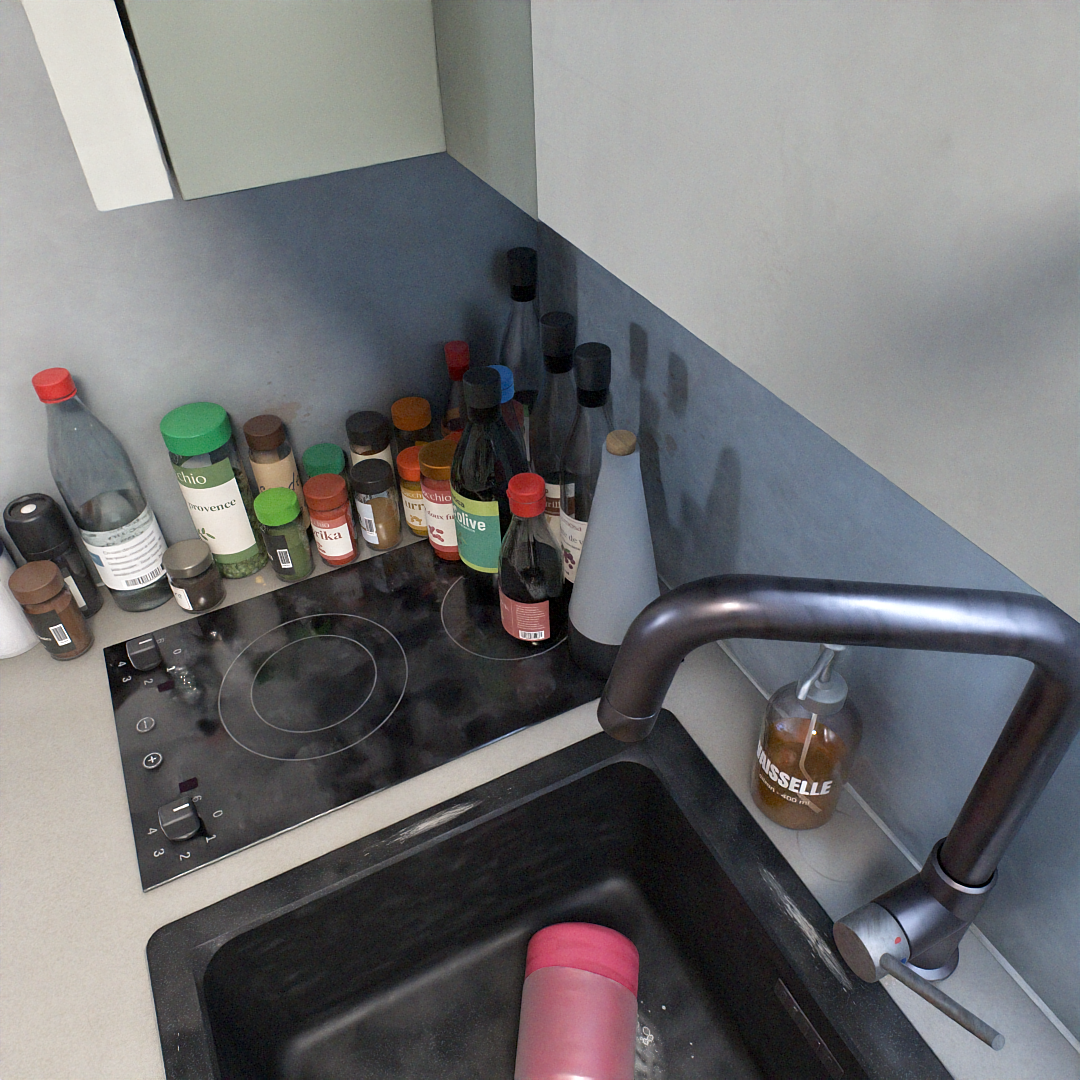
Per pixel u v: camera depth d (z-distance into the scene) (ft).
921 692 2.059
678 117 0.495
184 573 2.926
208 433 2.796
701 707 2.692
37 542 2.797
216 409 2.889
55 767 2.597
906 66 0.351
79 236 2.502
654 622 1.413
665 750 2.556
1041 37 0.300
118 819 2.461
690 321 0.551
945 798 2.103
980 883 1.835
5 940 2.211
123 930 2.222
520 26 0.634
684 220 0.522
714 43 0.449
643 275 0.584
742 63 0.435
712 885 2.380
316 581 3.144
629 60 0.520
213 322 2.818
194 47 0.709
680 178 0.512
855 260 0.409
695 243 0.519
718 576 1.405
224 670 2.843
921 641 1.366
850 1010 2.011
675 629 1.392
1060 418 0.339
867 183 0.388
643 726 1.554
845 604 1.358
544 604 2.736
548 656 2.847
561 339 2.596
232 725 2.677
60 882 2.324
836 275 0.423
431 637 2.925
